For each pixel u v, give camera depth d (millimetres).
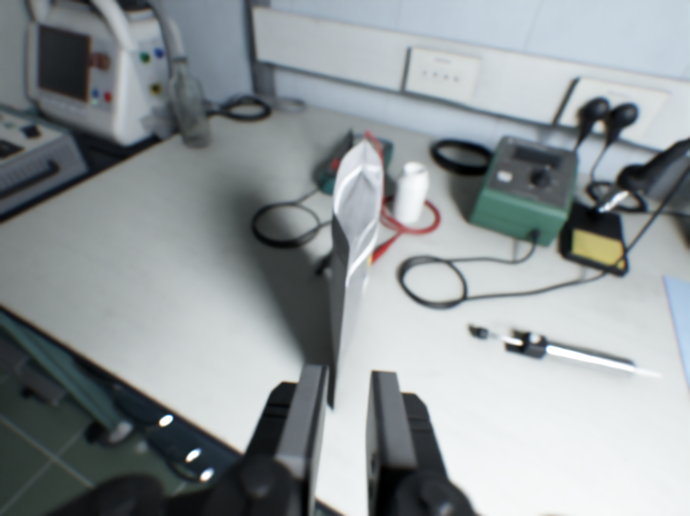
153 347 398
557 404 375
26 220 539
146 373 376
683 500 317
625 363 391
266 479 55
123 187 613
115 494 50
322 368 94
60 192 698
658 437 356
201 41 957
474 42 686
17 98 946
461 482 318
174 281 468
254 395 365
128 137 798
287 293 464
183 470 1106
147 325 418
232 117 820
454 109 777
